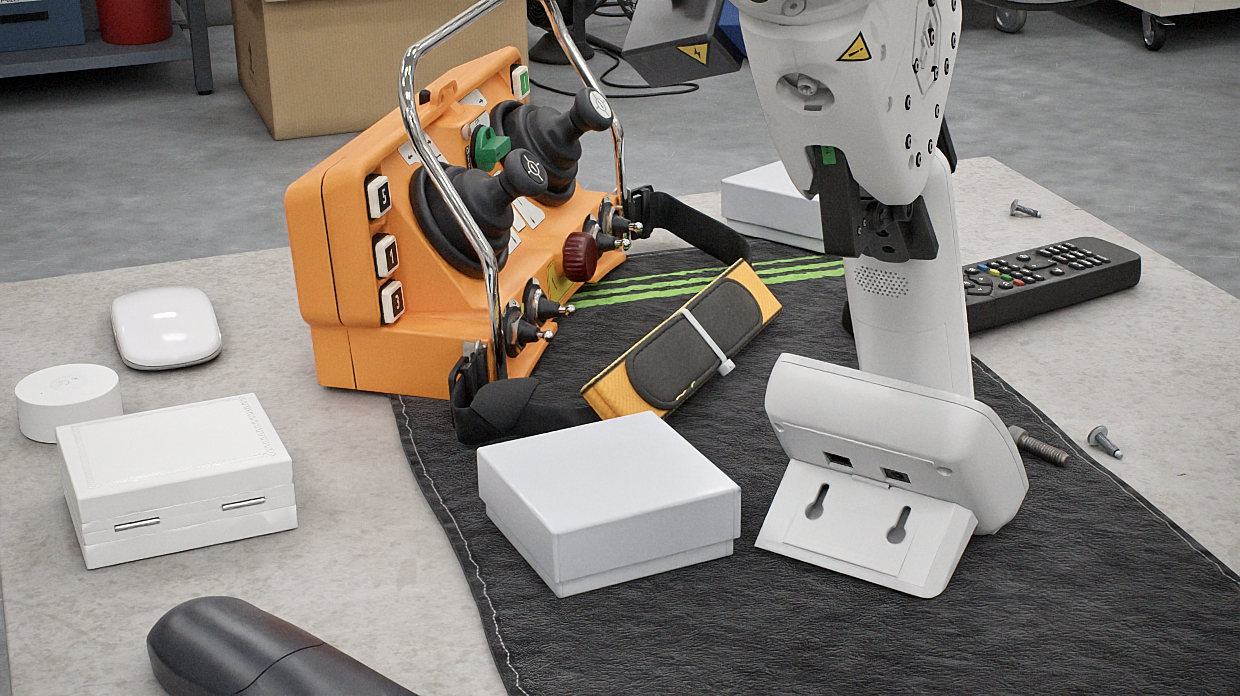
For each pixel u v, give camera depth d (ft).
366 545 2.862
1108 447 3.093
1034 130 14.400
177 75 16.241
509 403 3.099
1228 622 2.603
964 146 14.066
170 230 12.670
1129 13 17.689
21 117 15.158
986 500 2.709
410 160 3.362
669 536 2.716
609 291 3.754
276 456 2.867
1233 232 12.305
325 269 3.236
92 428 2.959
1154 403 3.271
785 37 2.107
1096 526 2.854
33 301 3.787
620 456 2.835
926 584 2.660
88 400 3.184
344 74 14.445
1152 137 14.191
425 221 3.263
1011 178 4.387
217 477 2.829
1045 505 2.917
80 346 3.575
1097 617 2.620
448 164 3.401
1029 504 2.921
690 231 3.970
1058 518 2.879
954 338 2.704
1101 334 3.549
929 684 2.477
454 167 3.348
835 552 2.731
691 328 3.308
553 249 3.528
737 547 2.814
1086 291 3.663
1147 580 2.708
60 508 2.986
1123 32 17.051
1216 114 14.702
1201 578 2.711
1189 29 17.110
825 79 2.130
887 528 2.718
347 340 3.312
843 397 2.691
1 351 3.560
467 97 3.648
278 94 14.335
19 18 15.398
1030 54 16.414
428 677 2.532
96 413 3.201
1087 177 13.366
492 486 2.833
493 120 3.642
